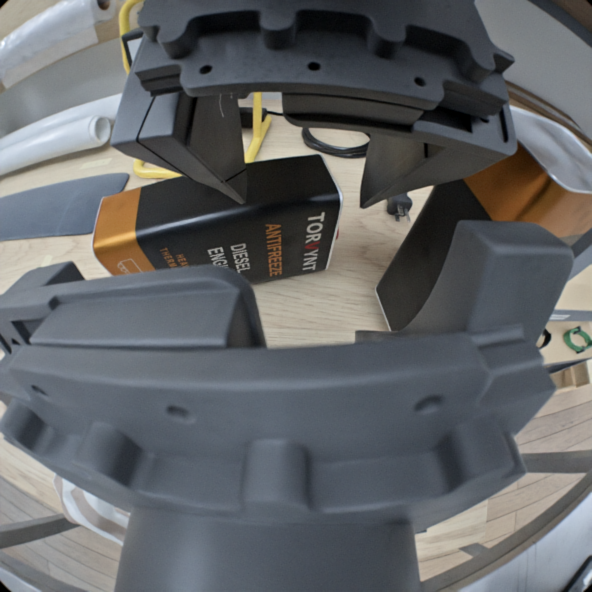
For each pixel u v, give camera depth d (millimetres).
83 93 405
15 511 625
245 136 399
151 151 65
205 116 72
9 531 164
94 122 330
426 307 55
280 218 195
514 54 298
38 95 363
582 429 935
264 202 187
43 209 312
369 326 264
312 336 257
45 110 408
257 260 235
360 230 317
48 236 299
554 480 828
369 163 114
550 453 328
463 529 172
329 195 194
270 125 417
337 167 369
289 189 193
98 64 353
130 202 186
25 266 279
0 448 168
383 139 96
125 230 173
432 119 52
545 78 313
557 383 846
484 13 247
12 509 624
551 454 322
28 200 324
